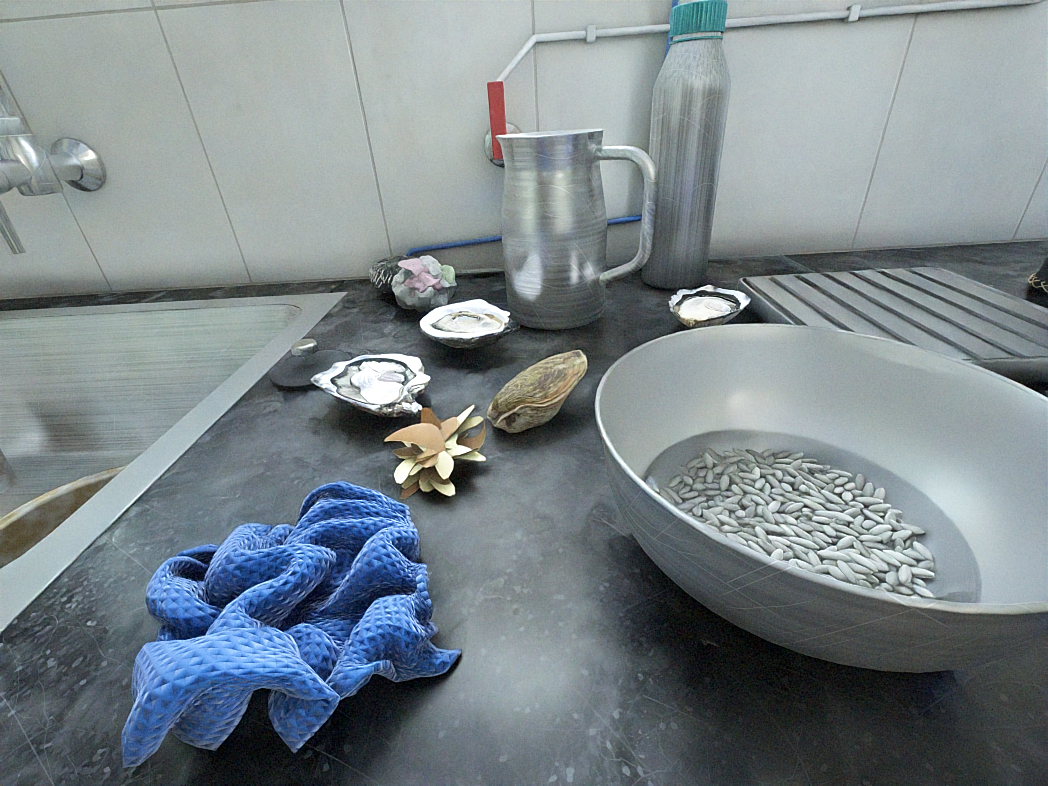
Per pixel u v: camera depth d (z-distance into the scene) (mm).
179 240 624
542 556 224
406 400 321
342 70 528
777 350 258
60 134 564
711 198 486
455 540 235
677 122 449
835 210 592
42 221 614
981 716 156
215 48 519
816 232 606
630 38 509
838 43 508
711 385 268
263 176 583
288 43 516
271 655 150
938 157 561
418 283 478
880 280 452
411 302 493
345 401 324
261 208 602
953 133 549
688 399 267
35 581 228
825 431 253
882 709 160
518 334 450
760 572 130
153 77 534
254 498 272
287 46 517
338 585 212
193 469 299
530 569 218
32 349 604
